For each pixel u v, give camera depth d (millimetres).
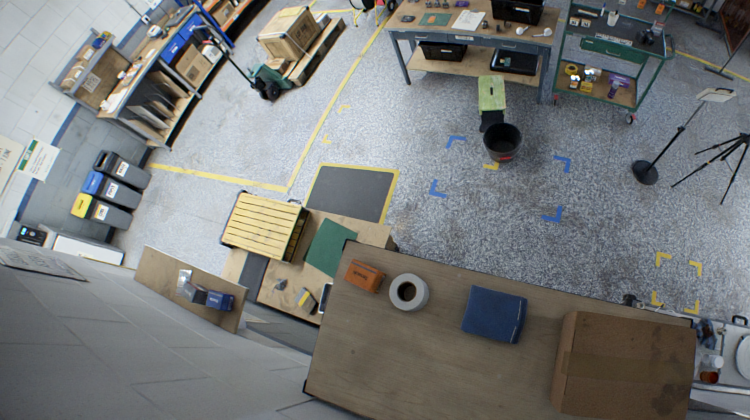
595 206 2562
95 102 1909
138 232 2542
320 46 2983
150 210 2613
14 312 285
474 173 2637
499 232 2503
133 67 2142
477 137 2732
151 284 1018
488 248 2471
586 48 2098
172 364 509
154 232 2538
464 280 770
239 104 2955
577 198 2579
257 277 1949
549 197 2580
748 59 3169
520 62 2658
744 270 2421
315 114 2850
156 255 1054
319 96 2916
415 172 2644
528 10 2005
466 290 764
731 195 2610
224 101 2988
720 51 3172
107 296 659
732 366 1595
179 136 2882
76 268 726
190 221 2562
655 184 2622
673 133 2775
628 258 2450
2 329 230
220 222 2551
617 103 2590
